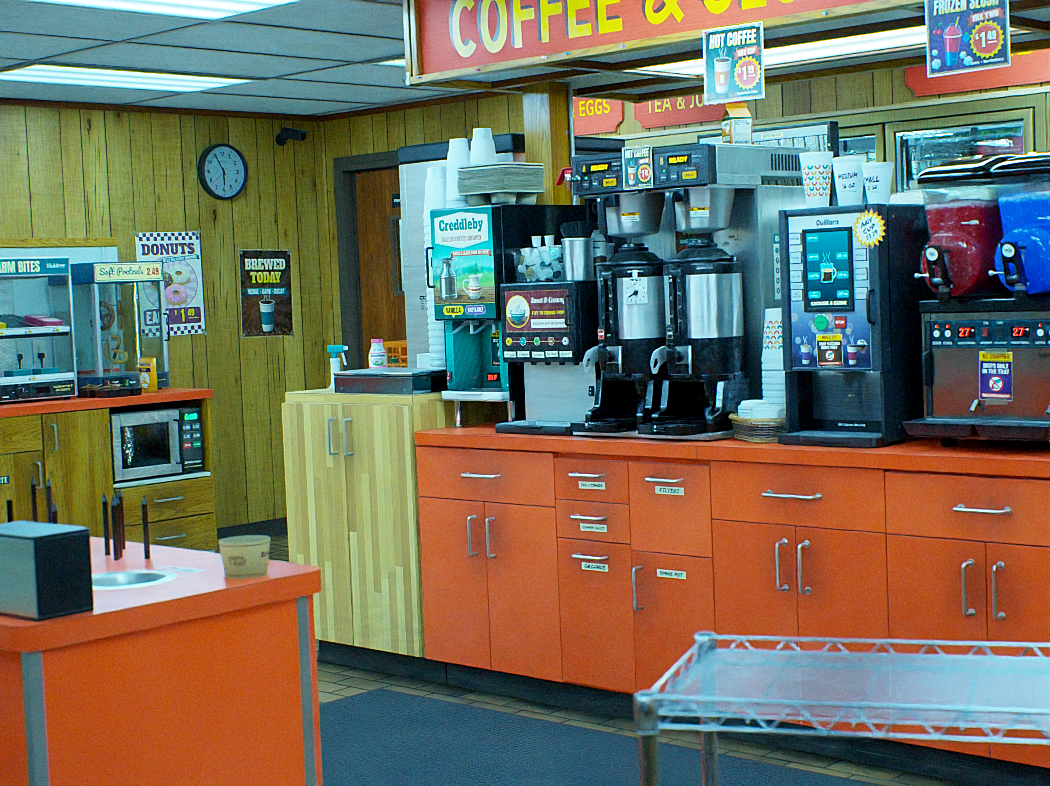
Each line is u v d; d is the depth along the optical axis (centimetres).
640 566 505.6
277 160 945.3
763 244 513.1
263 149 938.1
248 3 578.8
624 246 527.6
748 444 482.2
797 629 469.7
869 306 455.3
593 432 515.1
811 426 486.0
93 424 775.2
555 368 551.2
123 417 790.9
